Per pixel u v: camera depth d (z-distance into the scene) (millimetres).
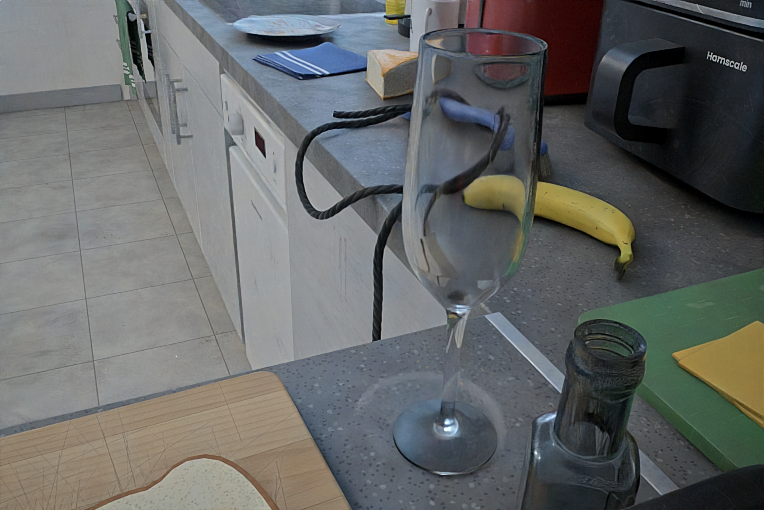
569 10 879
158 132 2730
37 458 338
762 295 505
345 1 1843
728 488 246
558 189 614
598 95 648
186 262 2347
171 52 1980
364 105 919
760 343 443
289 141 986
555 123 876
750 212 659
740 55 566
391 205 649
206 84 1533
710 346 439
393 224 622
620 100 626
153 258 2364
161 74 2301
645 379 417
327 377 428
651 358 435
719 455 366
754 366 422
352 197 666
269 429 362
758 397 396
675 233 615
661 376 420
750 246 597
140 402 377
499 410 406
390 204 651
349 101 933
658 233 614
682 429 389
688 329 464
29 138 3358
